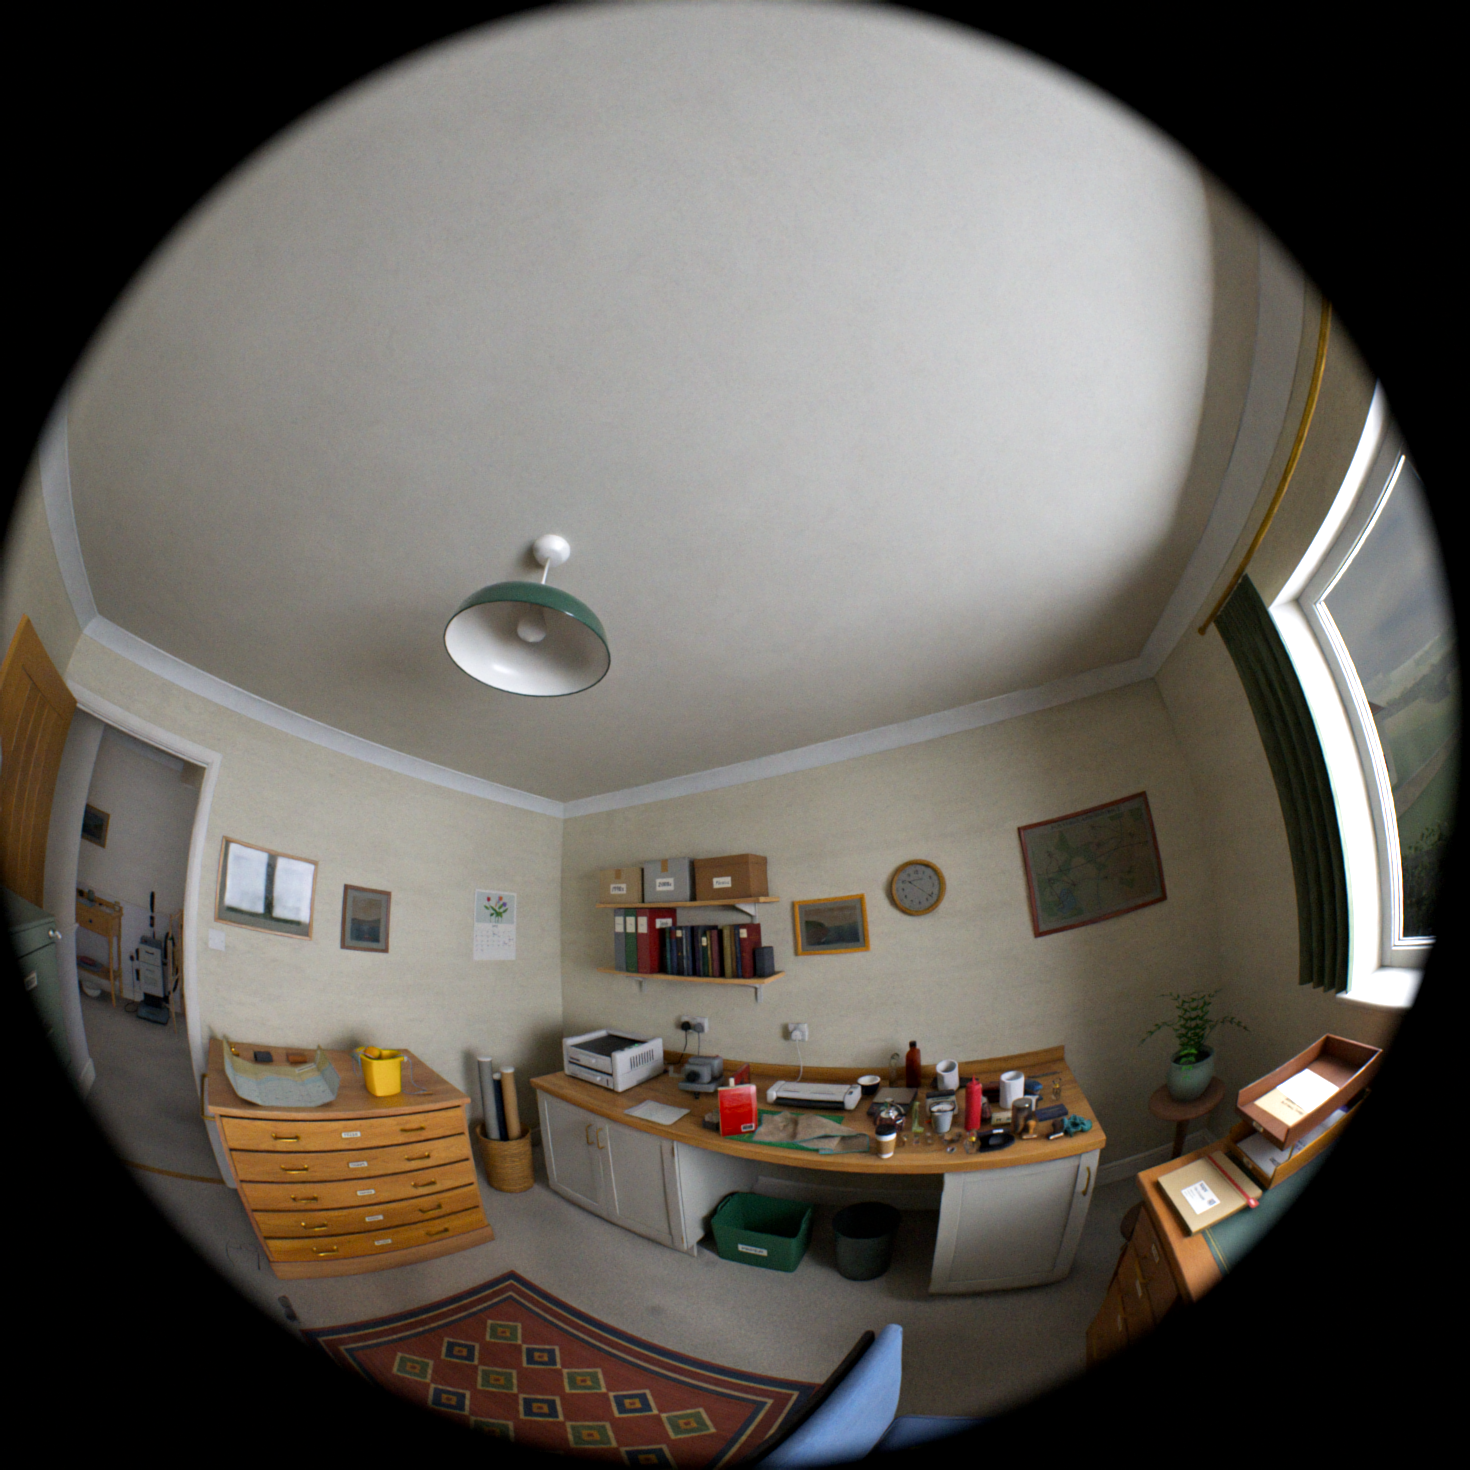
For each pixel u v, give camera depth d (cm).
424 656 116.2
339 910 141.0
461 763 204.7
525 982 220.2
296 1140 45.8
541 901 252.0
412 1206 63.5
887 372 52.2
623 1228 104.0
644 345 48.3
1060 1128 63.0
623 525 82.3
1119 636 119.6
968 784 167.7
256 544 60.4
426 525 73.1
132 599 48.3
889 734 189.6
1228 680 78.0
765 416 61.3
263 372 28.4
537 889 252.2
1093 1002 107.3
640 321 44.5
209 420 28.2
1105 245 18.4
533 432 59.7
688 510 80.1
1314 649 38.6
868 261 35.0
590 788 252.1
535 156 17.1
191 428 26.3
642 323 44.8
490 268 31.6
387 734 166.3
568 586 97.4
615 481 72.0
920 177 20.5
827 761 204.9
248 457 41.0
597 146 17.8
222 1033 64.6
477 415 54.0
